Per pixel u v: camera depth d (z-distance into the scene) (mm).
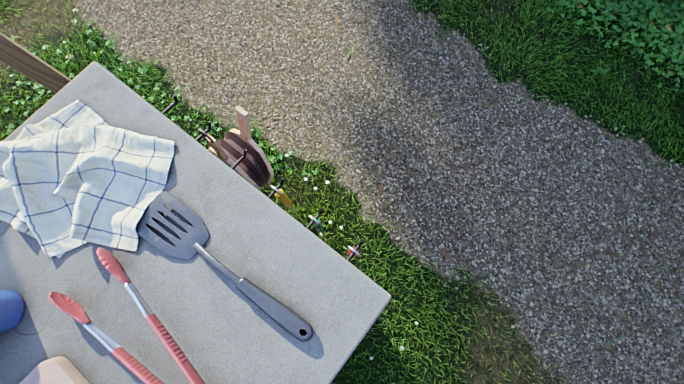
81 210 420
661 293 1254
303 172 1337
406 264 1250
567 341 1208
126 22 1525
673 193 1352
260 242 437
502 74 1480
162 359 401
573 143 1401
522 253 1284
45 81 924
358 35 1522
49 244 424
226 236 438
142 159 455
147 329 409
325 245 438
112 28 1516
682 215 1330
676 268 1278
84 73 496
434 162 1373
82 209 421
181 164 462
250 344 406
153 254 432
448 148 1389
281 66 1477
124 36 1506
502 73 1481
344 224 1289
